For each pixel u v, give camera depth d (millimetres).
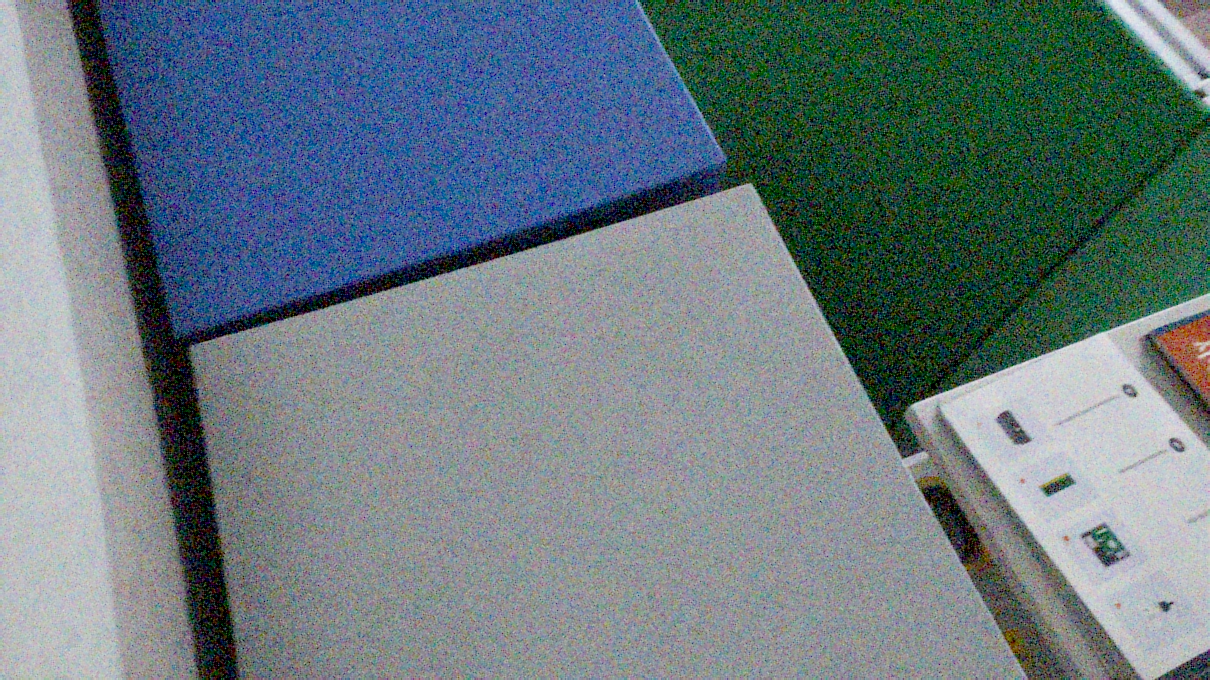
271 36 369
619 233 327
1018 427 556
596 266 320
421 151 343
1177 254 1023
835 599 265
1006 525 542
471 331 307
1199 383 568
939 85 936
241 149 342
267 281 315
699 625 261
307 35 370
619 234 326
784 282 317
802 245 1388
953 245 1010
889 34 988
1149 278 1080
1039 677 765
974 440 552
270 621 262
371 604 264
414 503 278
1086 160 786
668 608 264
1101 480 541
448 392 296
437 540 273
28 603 190
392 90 357
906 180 1053
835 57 1108
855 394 297
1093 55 742
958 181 961
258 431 289
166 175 336
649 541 273
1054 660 772
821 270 1355
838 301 1338
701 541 273
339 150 343
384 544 272
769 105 1327
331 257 320
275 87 357
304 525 275
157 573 255
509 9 379
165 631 247
